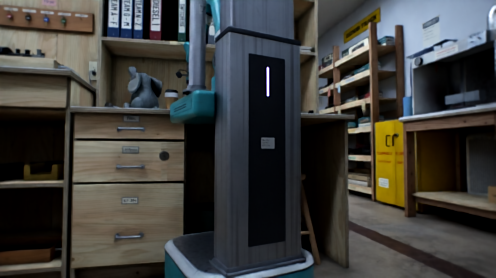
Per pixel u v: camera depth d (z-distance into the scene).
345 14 4.703
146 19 1.826
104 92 1.669
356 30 4.489
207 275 0.801
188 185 1.921
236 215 0.816
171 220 1.277
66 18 1.795
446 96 2.464
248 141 0.843
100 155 1.230
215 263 0.864
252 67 0.856
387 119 3.809
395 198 2.963
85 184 1.215
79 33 1.826
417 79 2.660
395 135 2.957
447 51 2.311
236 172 0.822
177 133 1.299
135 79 1.441
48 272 1.237
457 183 2.722
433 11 3.135
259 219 0.846
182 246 1.038
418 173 2.710
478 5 2.672
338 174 1.538
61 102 1.208
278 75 0.896
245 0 0.873
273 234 0.866
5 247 1.366
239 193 0.823
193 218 1.440
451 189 2.775
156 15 1.653
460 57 2.575
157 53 1.805
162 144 1.284
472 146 2.560
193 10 0.928
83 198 1.209
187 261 0.900
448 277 1.358
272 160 0.874
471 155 2.560
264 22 0.901
